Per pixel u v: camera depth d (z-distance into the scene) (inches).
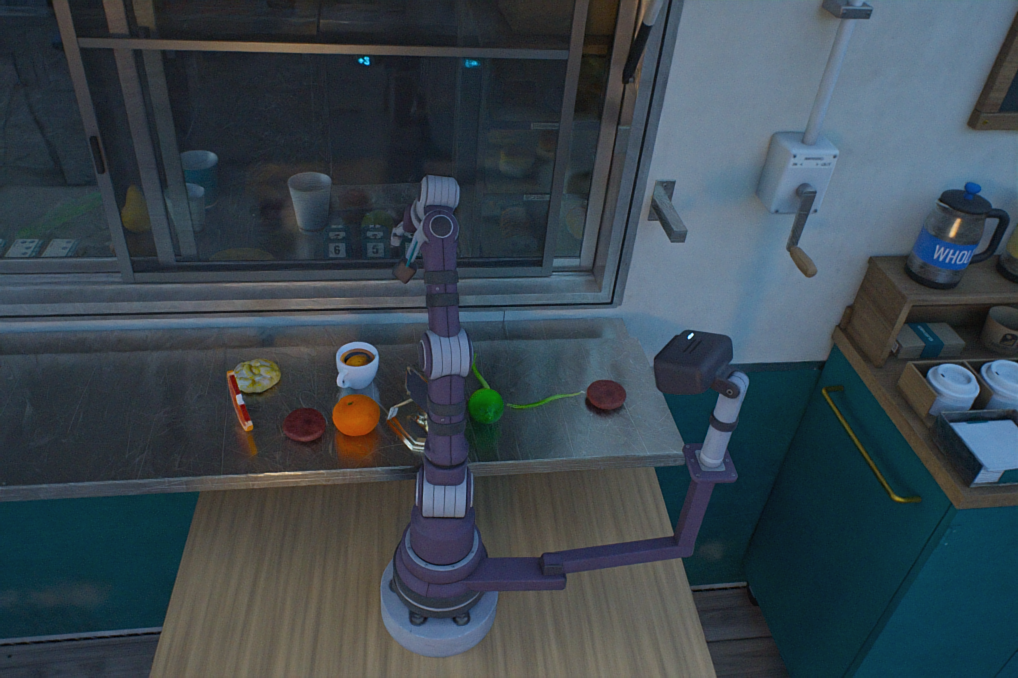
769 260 60.70
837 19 49.91
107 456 45.96
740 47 50.15
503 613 47.33
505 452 48.49
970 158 57.55
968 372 56.50
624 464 49.56
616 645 46.26
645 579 49.92
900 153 56.49
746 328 64.58
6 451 45.69
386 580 46.41
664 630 47.24
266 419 49.17
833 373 66.36
